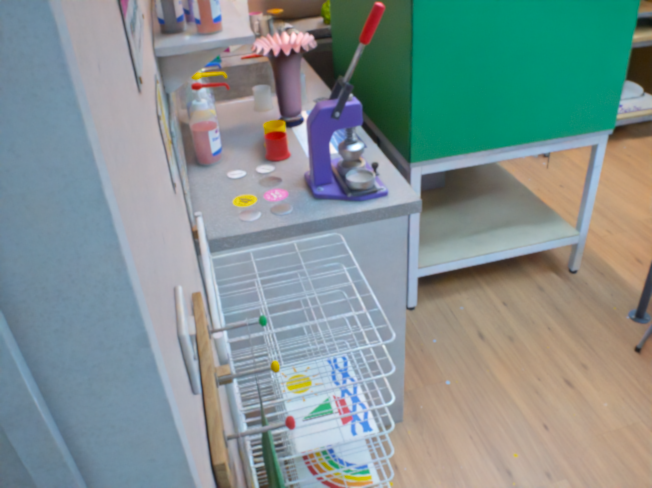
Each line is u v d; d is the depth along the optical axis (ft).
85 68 1.089
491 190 9.813
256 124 7.010
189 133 6.914
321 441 4.780
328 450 5.434
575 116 7.420
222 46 4.214
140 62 2.430
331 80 12.345
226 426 4.150
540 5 6.505
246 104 7.599
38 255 1.088
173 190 3.356
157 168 2.445
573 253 8.870
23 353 1.193
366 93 8.351
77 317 1.182
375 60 7.673
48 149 0.991
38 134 0.974
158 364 1.312
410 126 6.936
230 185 5.754
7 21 0.873
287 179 5.785
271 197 5.498
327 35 10.044
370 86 8.103
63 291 1.142
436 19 6.300
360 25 8.012
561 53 6.892
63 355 1.222
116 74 1.583
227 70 9.069
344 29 8.826
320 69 12.158
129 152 1.550
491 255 8.391
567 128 7.487
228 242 5.015
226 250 5.053
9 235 1.053
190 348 1.936
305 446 4.748
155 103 3.202
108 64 1.447
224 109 7.499
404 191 5.444
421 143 7.071
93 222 1.083
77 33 1.068
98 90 1.203
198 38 4.252
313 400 5.146
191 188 5.753
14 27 0.880
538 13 6.550
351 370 5.007
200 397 2.328
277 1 11.225
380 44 7.356
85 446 1.374
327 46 9.868
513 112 7.160
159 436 1.418
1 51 0.892
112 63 1.536
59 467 1.335
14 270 1.092
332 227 5.207
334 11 9.184
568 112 7.361
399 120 7.212
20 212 1.036
